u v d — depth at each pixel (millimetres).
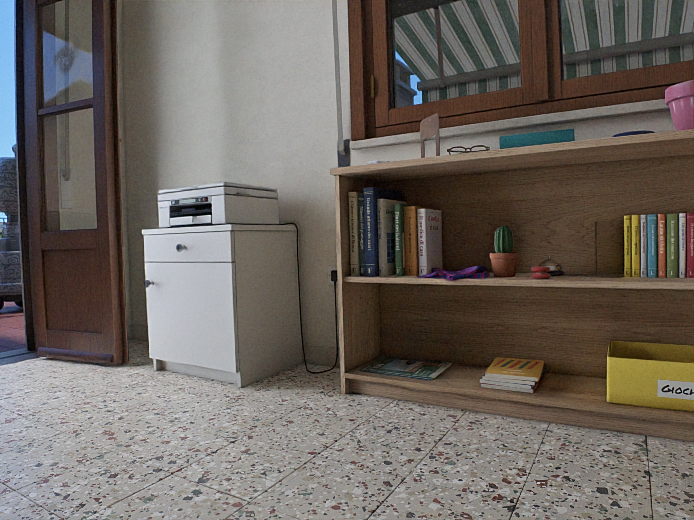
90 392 1760
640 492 962
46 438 1332
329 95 2014
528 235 1610
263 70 2191
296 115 2107
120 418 1489
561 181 1548
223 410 1551
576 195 1527
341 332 1681
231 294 1767
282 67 2134
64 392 1761
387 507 958
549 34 1567
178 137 2508
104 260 2113
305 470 1129
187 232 1874
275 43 2149
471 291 1721
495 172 1657
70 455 1219
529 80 1608
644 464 1080
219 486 1058
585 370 1536
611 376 1276
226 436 1339
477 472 1090
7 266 3981
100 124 2088
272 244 1961
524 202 1612
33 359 2293
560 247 1560
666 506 903
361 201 1674
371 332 1858
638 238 1335
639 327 1450
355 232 1687
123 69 2732
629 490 973
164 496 1016
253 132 2238
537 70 1583
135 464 1169
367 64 1928
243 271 1812
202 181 2428
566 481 1028
